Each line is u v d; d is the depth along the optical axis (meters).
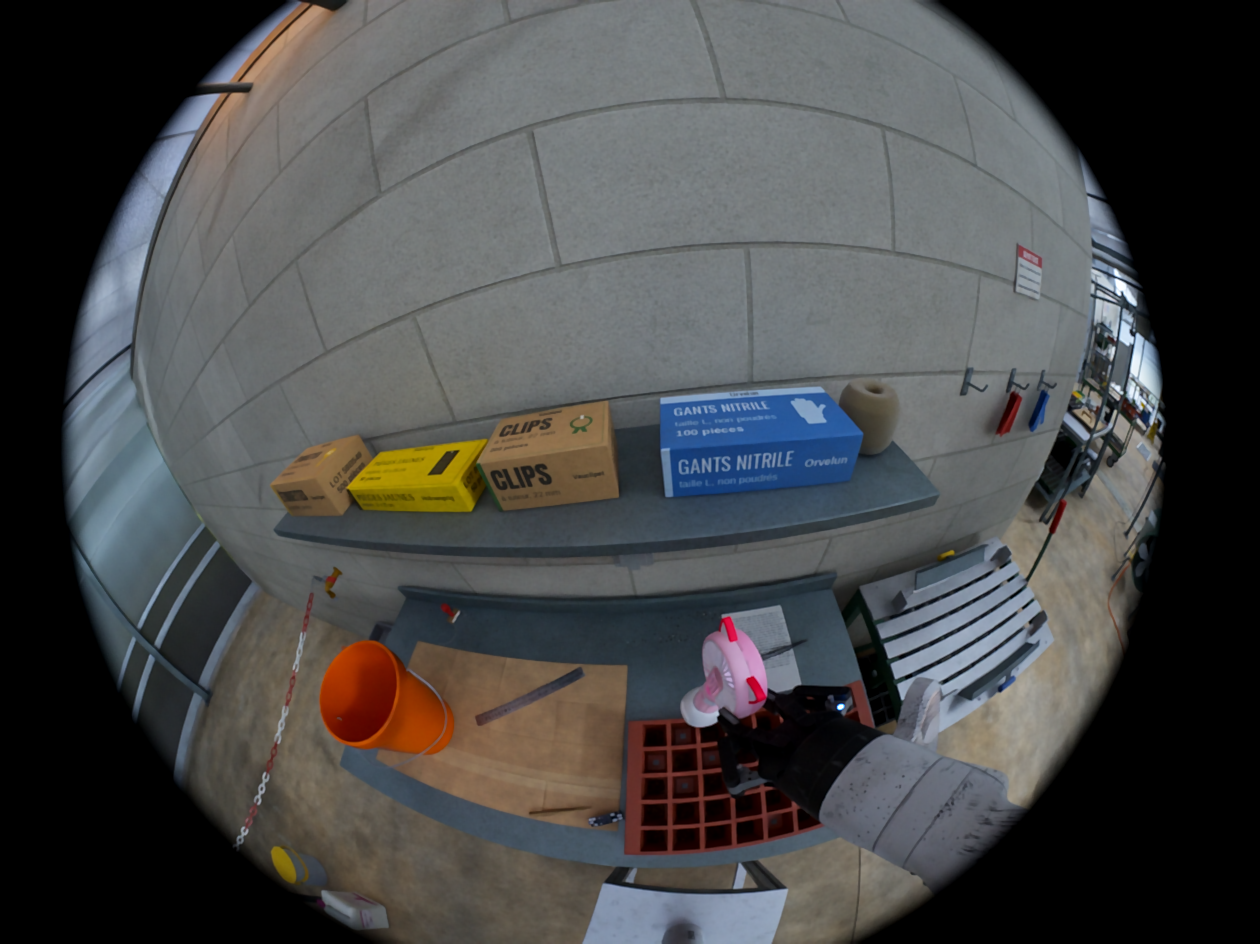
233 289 0.359
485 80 0.226
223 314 0.390
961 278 0.299
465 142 0.284
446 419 0.542
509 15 0.152
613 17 0.165
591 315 0.429
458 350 0.467
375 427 0.564
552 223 0.358
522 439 0.388
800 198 0.305
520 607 0.857
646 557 0.641
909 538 0.667
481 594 0.905
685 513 0.349
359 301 0.415
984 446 0.475
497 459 0.359
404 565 0.869
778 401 0.378
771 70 0.196
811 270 0.360
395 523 0.415
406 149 0.278
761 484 0.348
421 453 0.478
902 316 0.368
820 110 0.218
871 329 0.392
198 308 0.360
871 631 0.607
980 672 0.328
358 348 0.465
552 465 0.362
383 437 0.577
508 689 0.665
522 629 0.821
